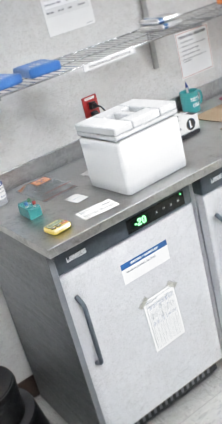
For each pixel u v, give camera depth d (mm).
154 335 2008
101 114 1930
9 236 1853
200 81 2625
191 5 2504
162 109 1828
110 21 2291
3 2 2028
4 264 2045
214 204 2041
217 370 2330
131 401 2015
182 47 2522
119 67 2361
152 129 1819
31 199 2021
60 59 2108
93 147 1868
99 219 1718
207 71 2637
